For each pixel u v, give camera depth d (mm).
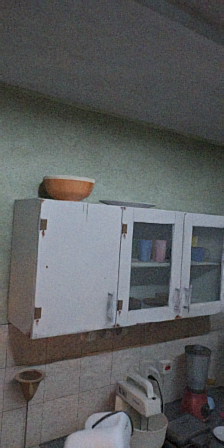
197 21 989
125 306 1624
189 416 1869
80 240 1486
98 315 1542
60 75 1470
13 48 1262
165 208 2170
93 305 1527
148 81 1478
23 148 1662
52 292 1418
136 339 2050
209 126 2069
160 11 953
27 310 1427
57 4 983
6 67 1428
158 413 1631
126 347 2009
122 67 1360
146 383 1662
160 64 1316
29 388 1450
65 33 1134
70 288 1463
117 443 964
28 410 1688
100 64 1346
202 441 1688
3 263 1618
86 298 1507
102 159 1908
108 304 1571
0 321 1615
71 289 1465
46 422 1740
